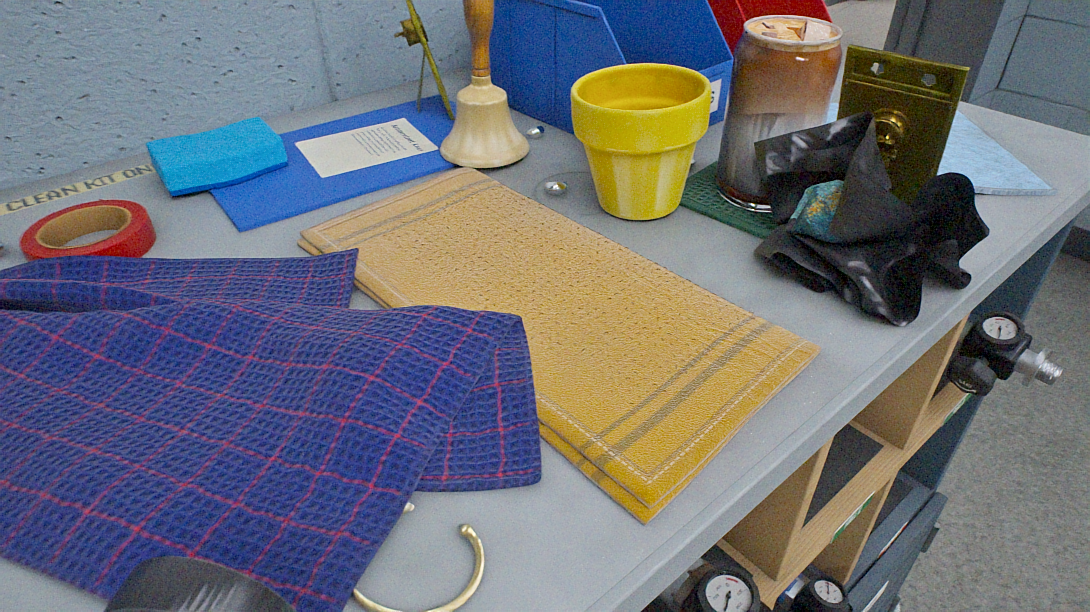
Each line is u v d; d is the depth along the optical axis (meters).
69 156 0.627
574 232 0.523
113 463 0.341
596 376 0.394
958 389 0.757
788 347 0.412
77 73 0.603
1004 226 0.543
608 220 0.553
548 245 0.506
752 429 0.374
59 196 0.590
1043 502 1.481
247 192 0.585
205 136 0.611
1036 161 0.634
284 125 0.711
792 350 0.410
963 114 0.713
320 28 0.726
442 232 0.523
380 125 0.696
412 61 0.810
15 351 0.400
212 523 0.320
